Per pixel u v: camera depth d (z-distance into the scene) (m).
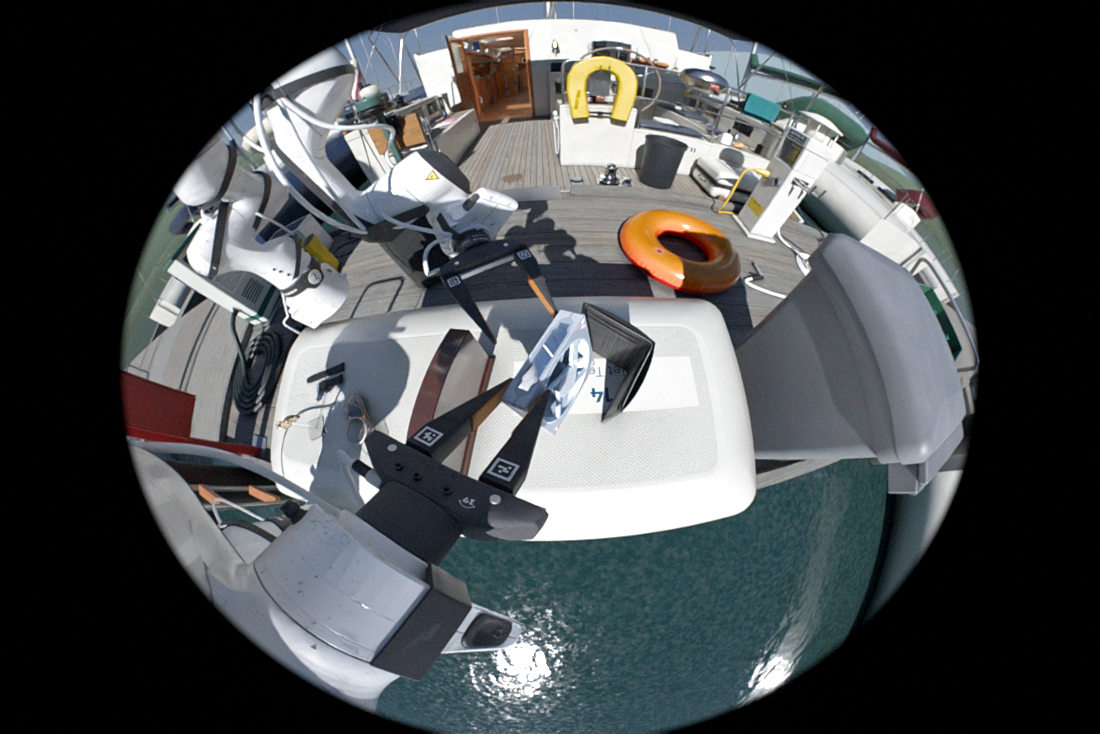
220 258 0.185
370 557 0.061
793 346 0.427
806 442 0.378
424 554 0.087
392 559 0.072
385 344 0.456
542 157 1.867
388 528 0.085
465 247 0.310
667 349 0.431
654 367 0.420
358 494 0.135
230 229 0.177
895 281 0.182
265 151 0.068
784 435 0.454
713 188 1.464
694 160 1.552
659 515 0.351
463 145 1.956
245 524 0.154
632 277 1.246
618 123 1.298
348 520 0.079
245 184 0.148
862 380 0.239
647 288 1.219
